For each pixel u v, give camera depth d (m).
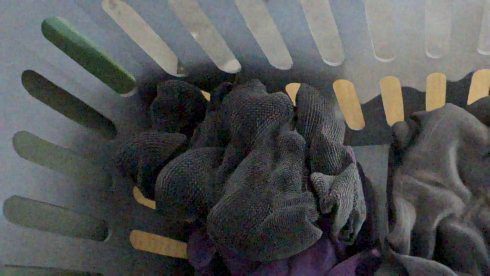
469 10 0.374
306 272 0.410
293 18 0.367
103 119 0.562
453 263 0.370
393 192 0.369
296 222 0.321
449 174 0.367
